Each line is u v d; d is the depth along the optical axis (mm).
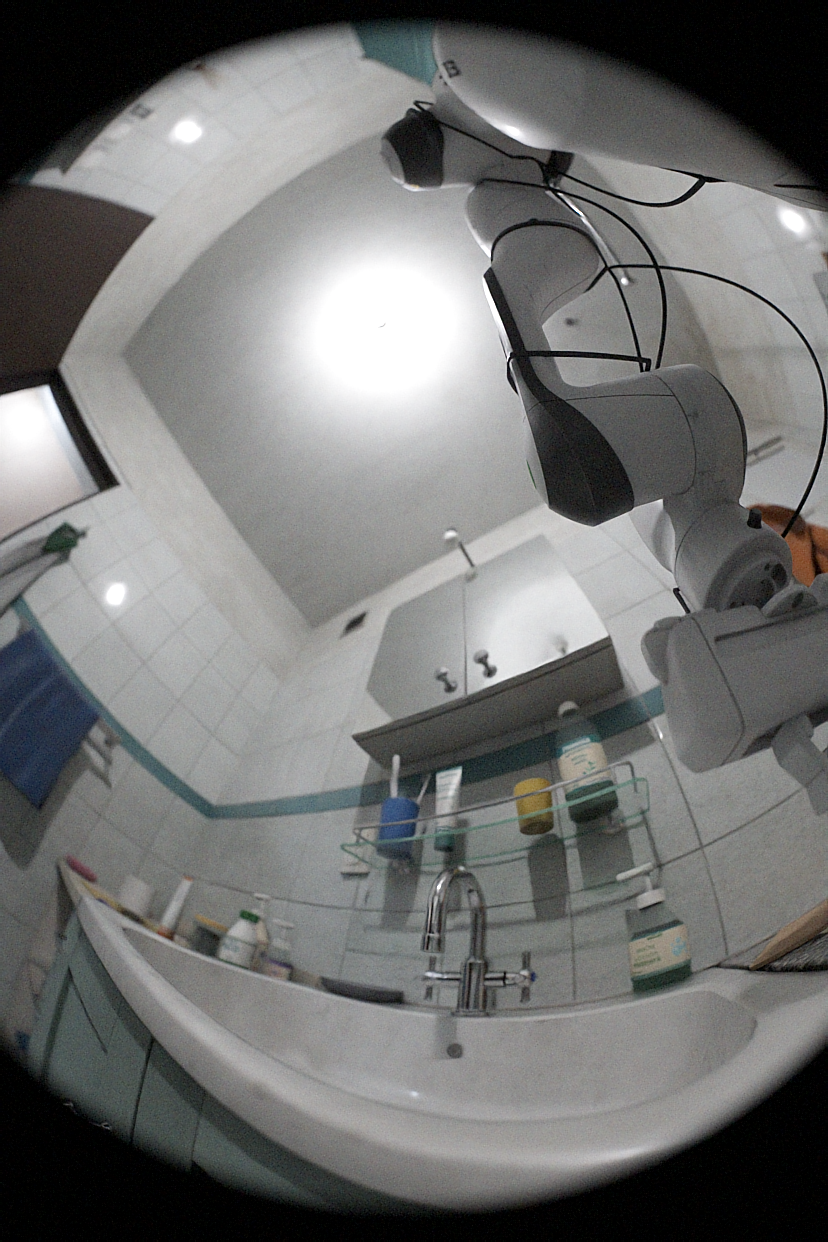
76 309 577
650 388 153
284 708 1417
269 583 1946
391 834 511
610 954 245
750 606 129
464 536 1728
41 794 457
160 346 1233
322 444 1549
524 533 1440
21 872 316
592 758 431
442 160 122
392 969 366
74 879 330
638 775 434
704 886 237
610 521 1081
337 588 1975
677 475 169
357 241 956
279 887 620
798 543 368
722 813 293
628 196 522
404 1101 100
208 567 1558
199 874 772
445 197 775
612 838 384
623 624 704
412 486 1623
